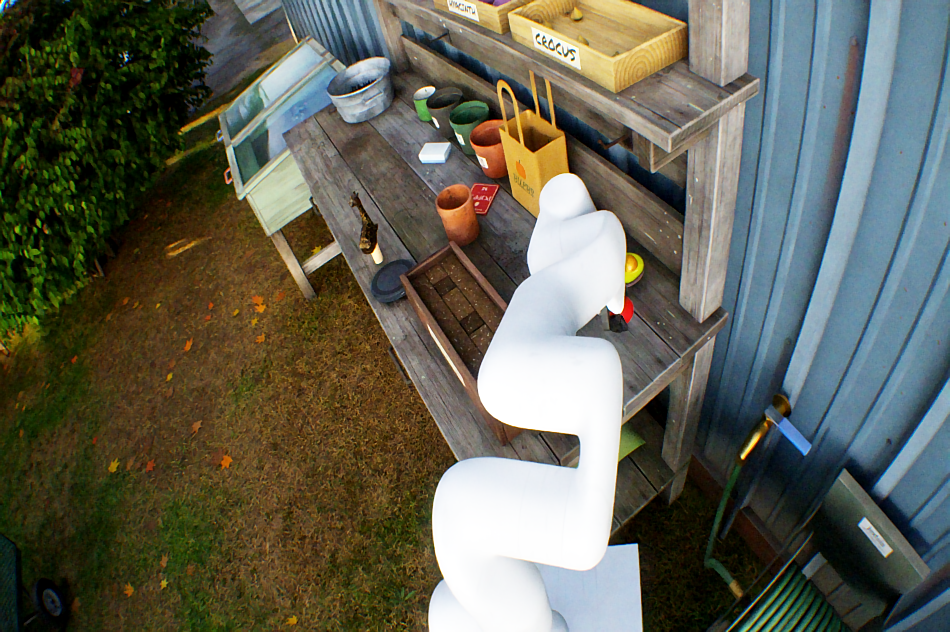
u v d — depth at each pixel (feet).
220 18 28.002
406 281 3.810
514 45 2.903
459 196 4.361
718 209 2.737
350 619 5.576
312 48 9.370
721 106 2.141
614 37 2.655
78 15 7.842
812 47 2.028
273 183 7.509
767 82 2.415
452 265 3.882
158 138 9.328
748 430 4.218
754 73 2.482
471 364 3.304
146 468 7.686
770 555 4.595
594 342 1.576
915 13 1.384
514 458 3.146
